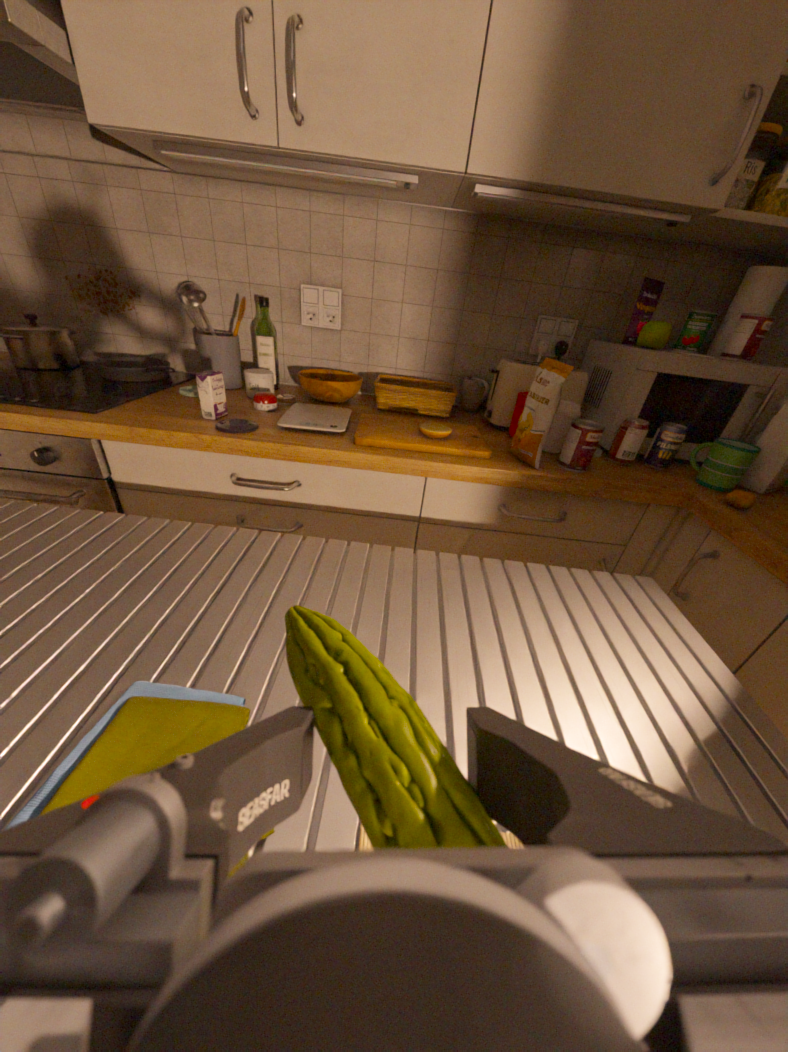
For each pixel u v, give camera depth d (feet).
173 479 3.068
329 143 2.491
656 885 0.188
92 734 1.240
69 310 4.077
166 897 0.181
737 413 3.174
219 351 3.690
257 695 1.490
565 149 2.464
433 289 3.856
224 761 0.306
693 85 2.284
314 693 0.452
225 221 3.614
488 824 0.363
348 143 2.488
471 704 1.561
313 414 3.279
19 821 1.027
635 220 2.878
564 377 2.515
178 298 3.981
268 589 2.014
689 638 2.050
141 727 1.272
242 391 3.924
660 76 2.270
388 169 2.675
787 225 2.747
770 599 2.295
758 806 1.334
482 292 3.854
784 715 2.141
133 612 1.782
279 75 2.329
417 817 0.343
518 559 3.379
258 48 2.270
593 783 0.275
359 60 2.283
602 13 2.146
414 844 0.332
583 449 2.831
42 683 1.430
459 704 1.555
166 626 1.728
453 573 2.317
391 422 3.334
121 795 0.190
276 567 2.178
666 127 2.388
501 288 3.829
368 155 2.516
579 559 3.354
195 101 2.403
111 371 3.585
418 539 3.301
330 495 3.096
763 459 2.909
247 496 3.129
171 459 2.972
